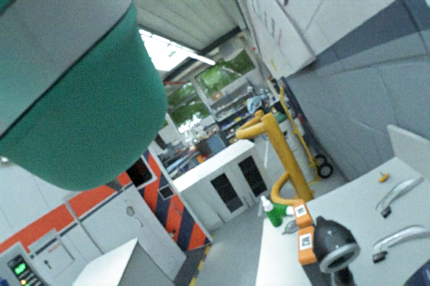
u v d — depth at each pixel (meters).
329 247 0.155
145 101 0.071
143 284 0.748
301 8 0.607
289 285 0.305
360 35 0.360
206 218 2.347
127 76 0.059
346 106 0.767
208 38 5.185
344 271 0.174
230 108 7.294
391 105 0.385
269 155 4.052
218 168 2.213
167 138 8.387
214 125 7.600
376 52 0.335
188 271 1.829
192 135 7.961
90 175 0.066
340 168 1.771
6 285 0.452
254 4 1.317
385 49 0.293
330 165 1.949
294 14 0.722
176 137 8.247
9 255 0.648
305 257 0.229
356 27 0.355
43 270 0.830
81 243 1.218
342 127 1.014
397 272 0.173
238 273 1.447
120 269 0.692
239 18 4.362
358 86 0.539
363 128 0.677
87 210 1.418
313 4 0.495
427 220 0.197
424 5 0.110
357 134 0.791
